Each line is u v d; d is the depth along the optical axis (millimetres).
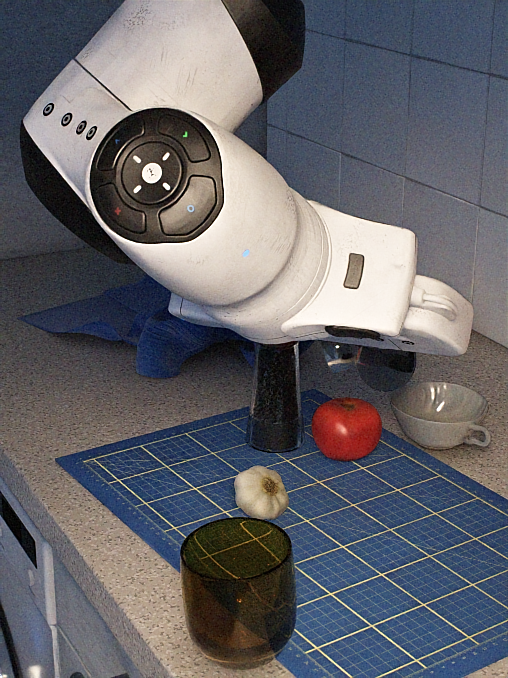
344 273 707
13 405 1256
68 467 1124
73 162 644
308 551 993
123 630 925
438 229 1494
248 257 627
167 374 1324
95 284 1611
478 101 1384
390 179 1568
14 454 1153
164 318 1372
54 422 1219
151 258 609
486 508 1061
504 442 1187
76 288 1595
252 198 611
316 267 693
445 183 1466
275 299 684
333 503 1067
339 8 1607
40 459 1144
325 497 1077
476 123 1394
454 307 741
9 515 1246
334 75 1646
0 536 1295
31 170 681
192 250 602
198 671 849
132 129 604
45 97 682
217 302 659
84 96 658
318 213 717
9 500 1240
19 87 1642
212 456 1148
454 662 857
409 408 1205
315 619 904
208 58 658
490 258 1412
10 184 1681
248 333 724
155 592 940
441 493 1086
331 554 989
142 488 1089
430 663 855
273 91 699
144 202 597
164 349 1329
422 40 1458
